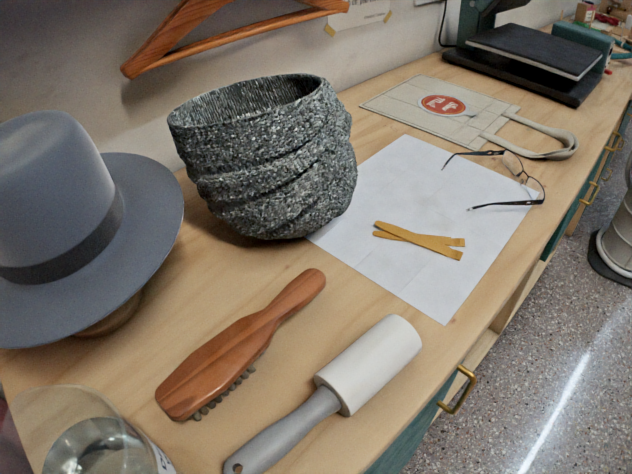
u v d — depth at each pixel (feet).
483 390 3.960
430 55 3.535
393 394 1.238
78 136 1.073
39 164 0.928
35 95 1.474
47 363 1.316
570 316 4.552
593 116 2.654
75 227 1.043
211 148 1.374
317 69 2.670
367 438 1.132
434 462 3.435
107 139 1.844
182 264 1.698
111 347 1.383
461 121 2.534
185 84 2.023
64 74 1.531
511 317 4.264
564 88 2.793
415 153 2.270
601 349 4.148
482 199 1.948
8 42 1.276
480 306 1.477
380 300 1.526
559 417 3.614
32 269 1.008
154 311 1.512
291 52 2.435
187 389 1.147
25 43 1.334
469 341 1.367
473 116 2.588
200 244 1.786
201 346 1.266
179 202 1.355
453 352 1.339
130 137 1.936
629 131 8.100
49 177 0.947
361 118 2.603
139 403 1.220
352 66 2.907
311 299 1.433
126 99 1.819
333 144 1.482
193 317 1.490
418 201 1.951
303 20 2.086
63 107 1.599
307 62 2.573
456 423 3.716
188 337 1.423
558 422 3.574
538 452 3.371
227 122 1.311
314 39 2.513
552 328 4.452
